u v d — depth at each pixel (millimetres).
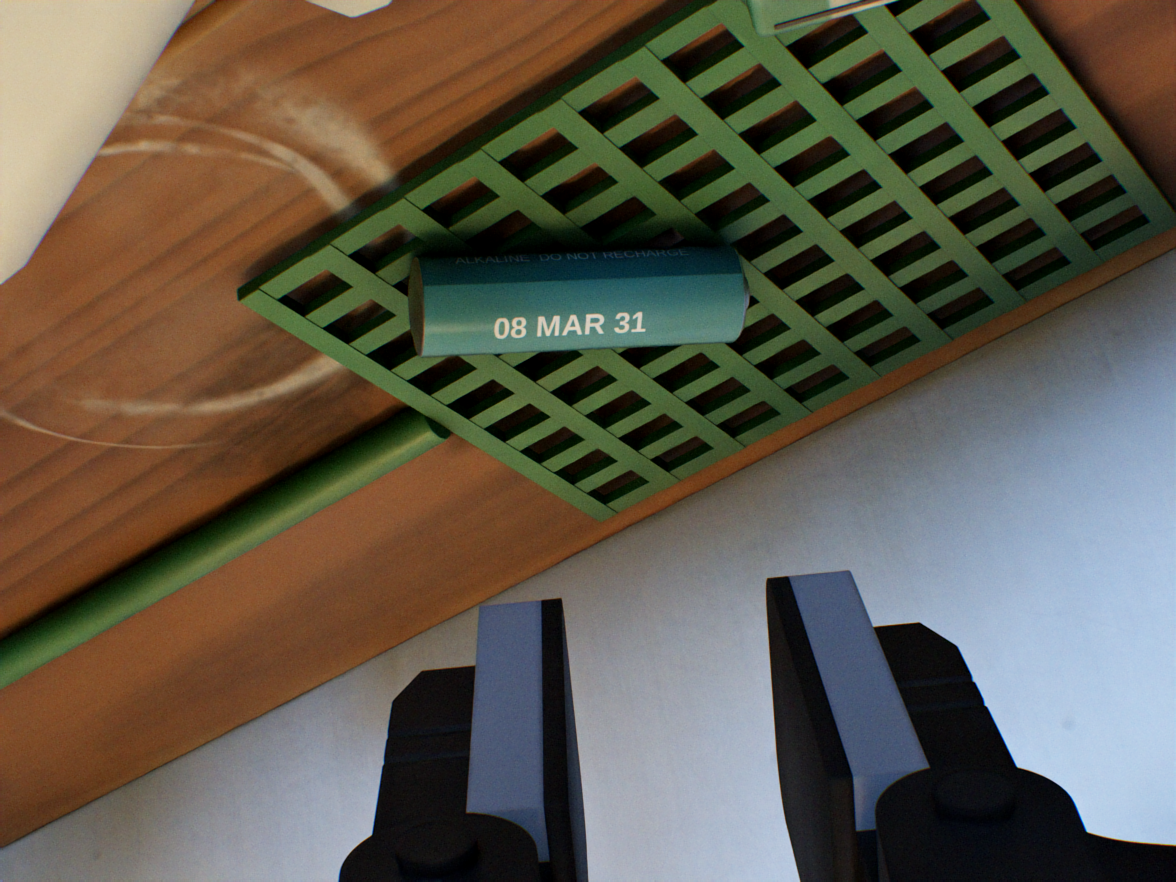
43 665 362
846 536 344
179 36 252
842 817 127
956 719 140
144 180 272
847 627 147
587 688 364
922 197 295
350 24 254
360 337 301
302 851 390
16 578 350
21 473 324
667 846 341
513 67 266
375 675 396
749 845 331
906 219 300
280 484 334
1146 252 326
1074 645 311
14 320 291
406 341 311
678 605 359
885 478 344
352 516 351
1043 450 328
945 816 117
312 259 283
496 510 358
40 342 297
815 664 142
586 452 338
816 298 321
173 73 256
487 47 262
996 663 318
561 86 265
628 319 285
